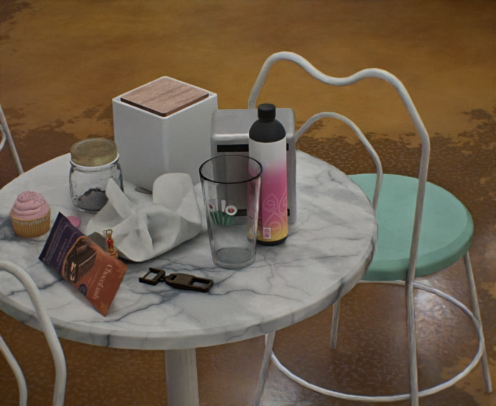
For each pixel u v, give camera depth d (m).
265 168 2.022
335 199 2.203
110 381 3.075
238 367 3.109
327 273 2.011
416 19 4.920
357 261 2.037
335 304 3.064
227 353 3.158
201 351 3.167
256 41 4.777
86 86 4.488
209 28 4.896
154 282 1.993
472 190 3.798
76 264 1.983
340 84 2.391
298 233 2.113
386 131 4.133
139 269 2.036
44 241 2.115
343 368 3.093
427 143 2.371
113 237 2.058
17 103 4.391
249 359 3.134
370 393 3.008
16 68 4.641
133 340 1.895
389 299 3.333
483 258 3.484
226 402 2.996
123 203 2.170
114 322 1.915
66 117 4.286
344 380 3.053
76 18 5.029
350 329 3.227
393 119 4.204
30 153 4.077
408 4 5.053
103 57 4.696
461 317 3.255
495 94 4.344
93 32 4.901
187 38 4.820
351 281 2.012
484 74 4.482
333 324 3.102
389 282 3.017
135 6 5.114
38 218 2.112
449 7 5.018
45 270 2.040
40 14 5.079
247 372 3.091
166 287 1.990
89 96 4.419
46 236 2.128
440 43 4.720
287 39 4.785
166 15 5.022
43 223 2.122
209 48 4.734
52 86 4.498
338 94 4.373
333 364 3.107
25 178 2.298
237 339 1.910
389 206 2.735
